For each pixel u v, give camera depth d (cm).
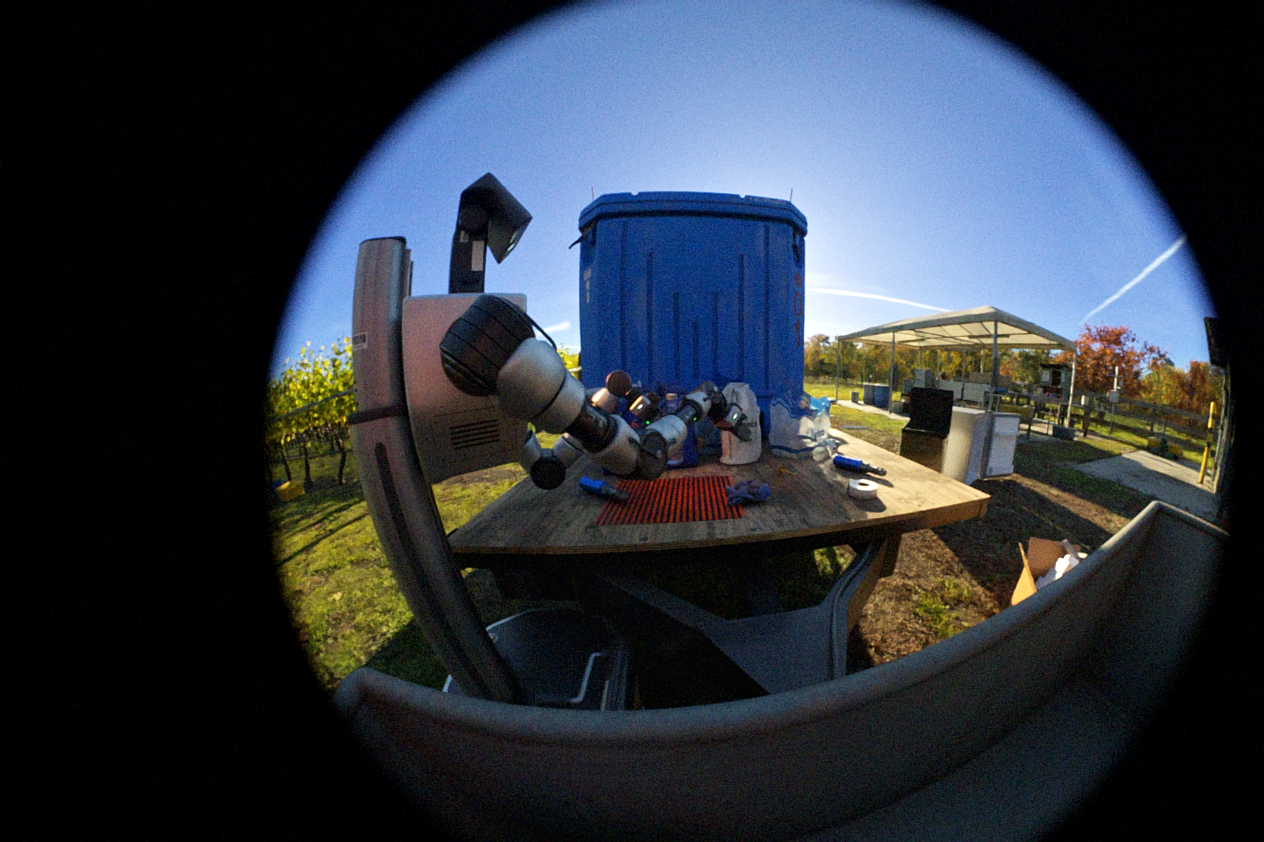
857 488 85.1
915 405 238.0
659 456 55.8
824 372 3654.9
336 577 79.3
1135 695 12.4
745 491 83.1
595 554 61.3
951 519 81.0
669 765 7.0
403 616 79.3
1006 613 9.6
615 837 9.2
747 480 101.3
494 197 31.6
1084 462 313.6
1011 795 12.4
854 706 7.5
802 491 91.8
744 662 42.5
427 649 70.3
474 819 5.3
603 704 39.1
